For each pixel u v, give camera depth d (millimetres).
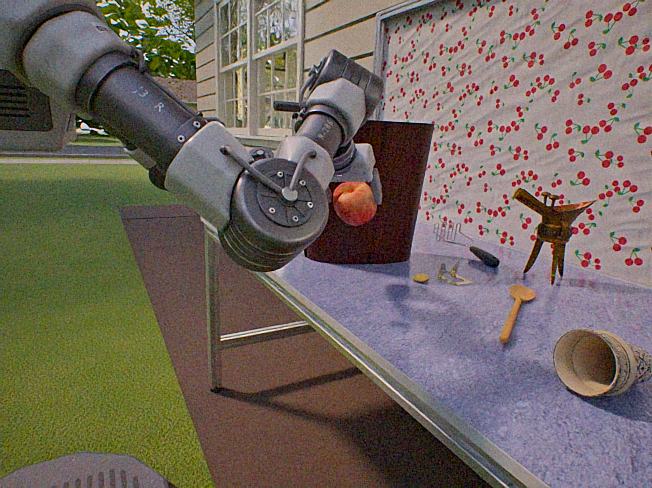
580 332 522
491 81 1244
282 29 2632
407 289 860
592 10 985
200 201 408
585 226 1042
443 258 1099
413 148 941
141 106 397
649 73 898
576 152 1045
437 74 1429
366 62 1854
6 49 374
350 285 868
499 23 1204
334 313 728
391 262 1034
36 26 375
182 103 437
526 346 640
